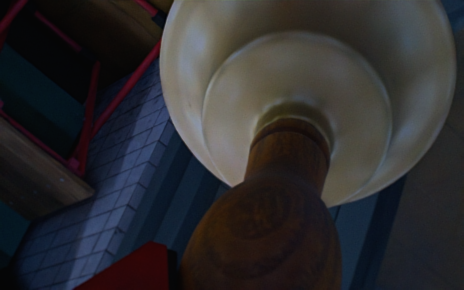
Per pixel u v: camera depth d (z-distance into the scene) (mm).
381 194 1267
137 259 143
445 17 267
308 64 220
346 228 1263
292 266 138
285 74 219
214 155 229
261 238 142
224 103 224
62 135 2139
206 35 258
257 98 220
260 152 193
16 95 2101
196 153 279
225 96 224
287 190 160
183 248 1619
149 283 137
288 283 135
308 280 138
